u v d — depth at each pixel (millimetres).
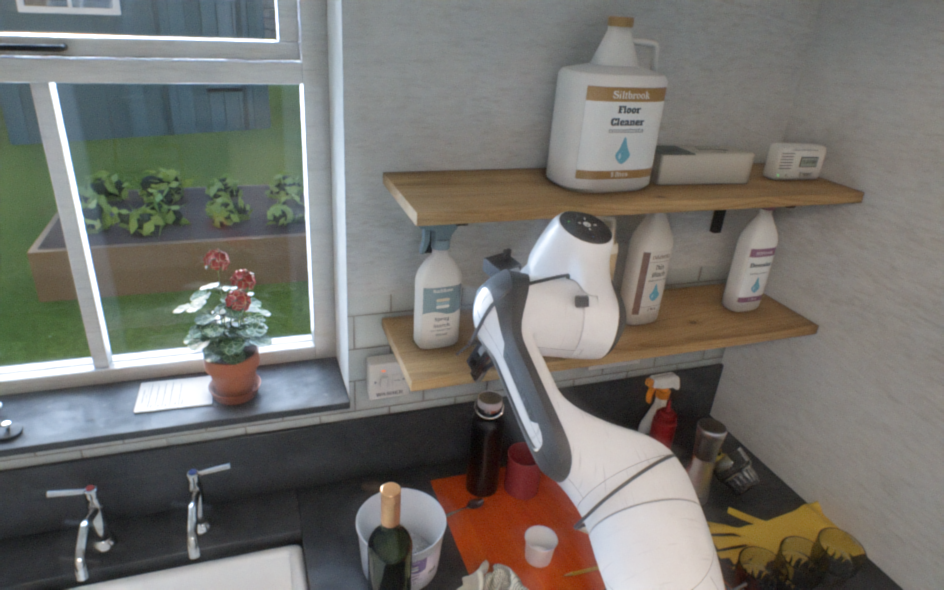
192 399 1287
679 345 1240
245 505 1329
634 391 1585
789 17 1271
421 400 1399
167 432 1214
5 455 1131
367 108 1088
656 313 1312
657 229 1222
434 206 975
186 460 1264
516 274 726
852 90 1229
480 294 735
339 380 1387
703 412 1707
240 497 1345
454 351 1170
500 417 1324
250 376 1282
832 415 1342
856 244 1252
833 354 1327
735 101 1319
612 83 1010
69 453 1190
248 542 1248
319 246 1348
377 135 1114
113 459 1212
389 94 1089
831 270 1313
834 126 1275
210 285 1300
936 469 1137
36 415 1218
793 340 1426
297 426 1326
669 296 1445
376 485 1406
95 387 1312
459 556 1238
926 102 1096
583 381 1530
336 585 1162
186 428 1224
